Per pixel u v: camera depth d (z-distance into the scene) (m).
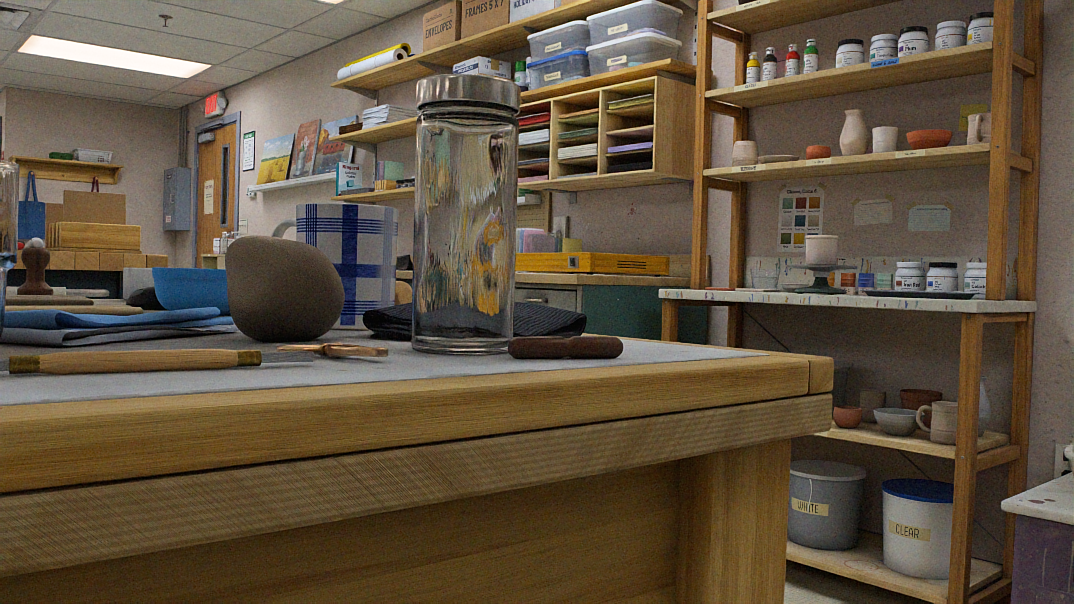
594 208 3.584
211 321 0.601
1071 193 2.208
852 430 2.321
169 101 7.344
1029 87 2.242
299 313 0.531
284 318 0.526
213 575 0.337
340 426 0.323
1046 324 2.255
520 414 0.381
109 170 7.353
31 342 0.461
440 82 0.480
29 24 5.014
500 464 0.374
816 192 2.789
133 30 5.145
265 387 0.335
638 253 3.393
